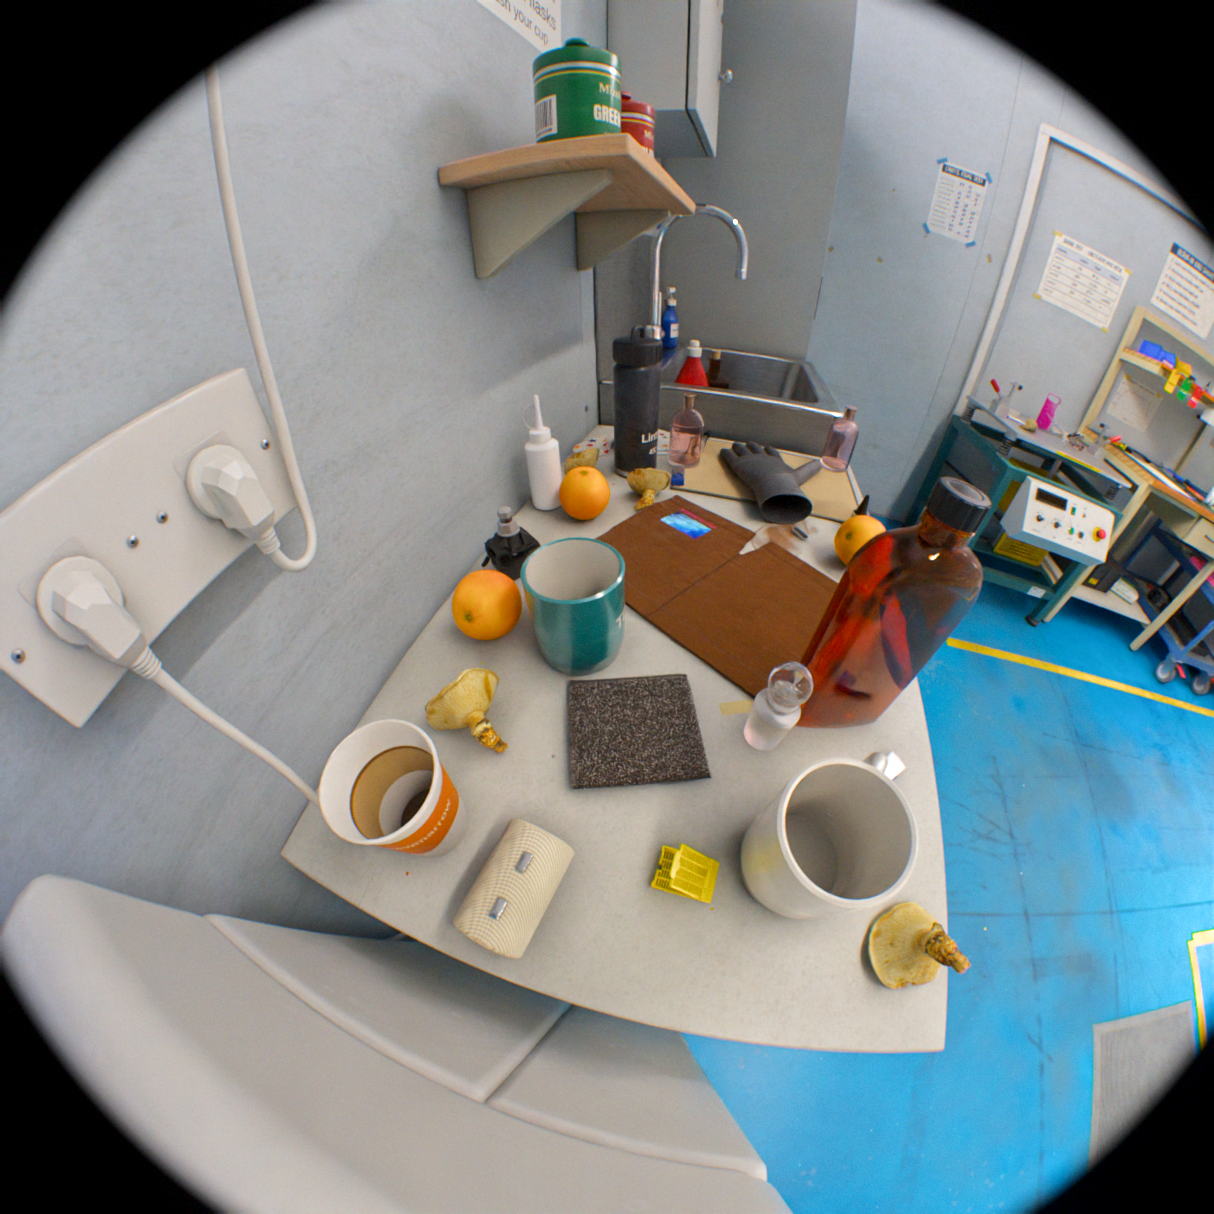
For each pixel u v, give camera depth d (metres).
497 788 0.281
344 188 0.152
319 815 0.256
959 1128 0.401
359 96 0.115
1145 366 0.754
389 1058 0.104
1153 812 0.797
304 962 0.150
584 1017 0.281
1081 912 0.667
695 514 0.514
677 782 0.286
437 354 0.306
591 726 0.301
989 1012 0.569
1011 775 0.989
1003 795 0.949
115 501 0.095
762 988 0.192
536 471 0.480
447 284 0.282
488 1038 0.165
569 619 0.289
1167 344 0.733
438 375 0.317
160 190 0.064
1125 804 0.845
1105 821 0.826
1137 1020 0.403
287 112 0.089
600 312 0.608
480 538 0.466
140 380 0.103
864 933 0.208
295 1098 0.055
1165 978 0.441
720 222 0.758
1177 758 0.910
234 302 0.131
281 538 0.216
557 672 0.352
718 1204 0.058
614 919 0.223
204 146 0.067
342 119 0.118
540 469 0.477
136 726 0.135
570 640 0.307
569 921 0.222
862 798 0.210
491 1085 0.115
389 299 0.233
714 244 0.806
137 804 0.133
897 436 1.643
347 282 0.193
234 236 0.094
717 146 0.608
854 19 0.272
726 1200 0.060
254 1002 0.088
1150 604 1.297
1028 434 1.014
